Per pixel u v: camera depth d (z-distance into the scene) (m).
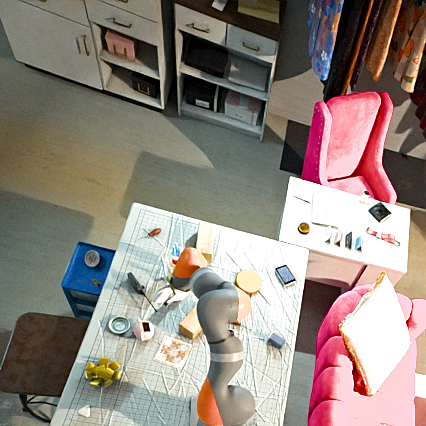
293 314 2.663
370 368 3.012
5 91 3.941
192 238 2.707
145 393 2.299
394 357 3.120
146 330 2.365
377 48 3.447
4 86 3.957
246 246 2.772
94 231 3.639
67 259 3.500
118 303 2.450
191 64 3.917
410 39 3.356
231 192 4.086
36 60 3.958
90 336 2.350
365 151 3.784
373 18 3.284
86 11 3.573
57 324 2.563
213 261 2.680
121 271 2.525
